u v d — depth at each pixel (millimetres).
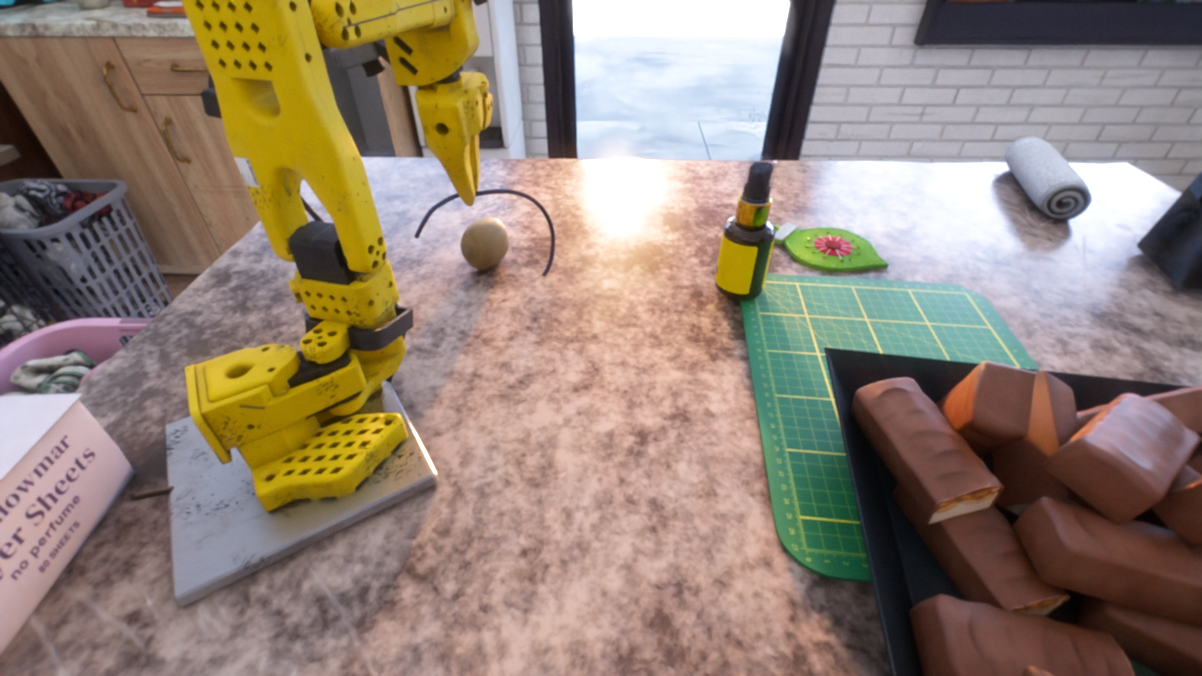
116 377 422
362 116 2166
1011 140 2183
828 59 2012
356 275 322
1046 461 301
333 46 269
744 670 263
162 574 301
